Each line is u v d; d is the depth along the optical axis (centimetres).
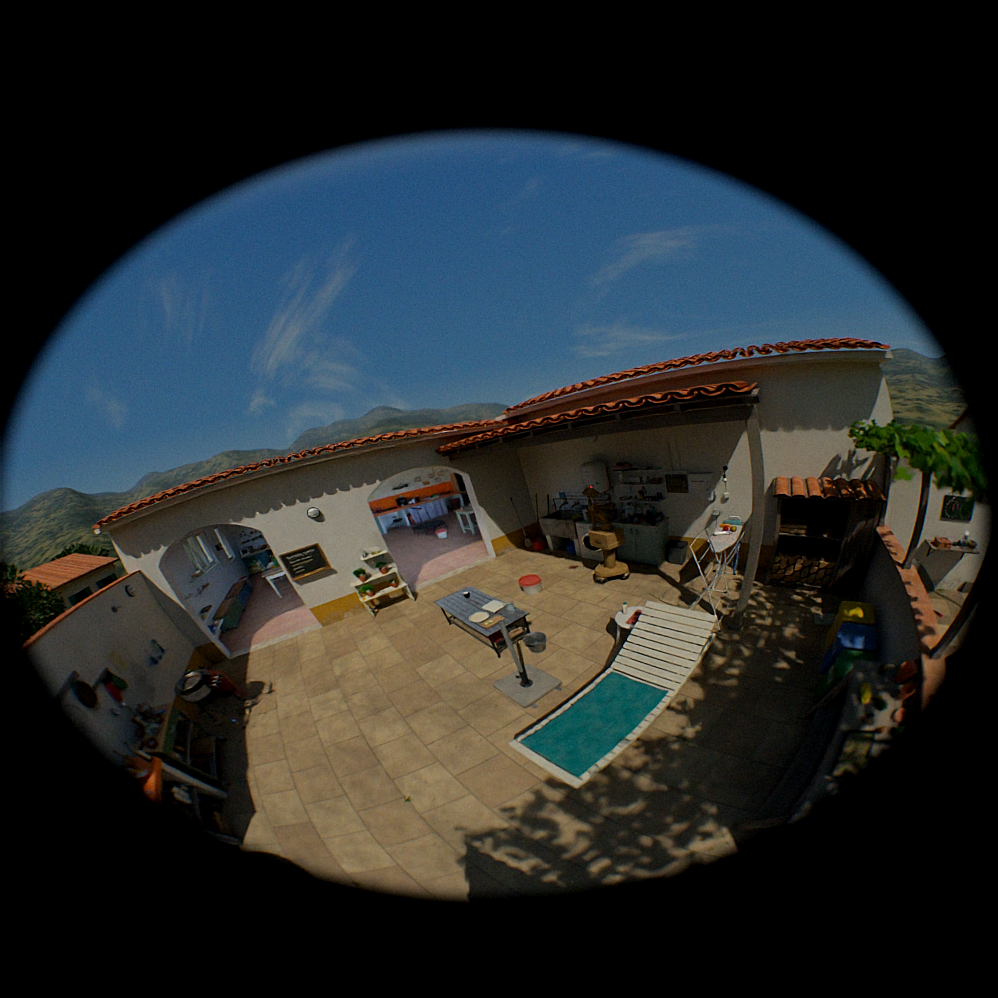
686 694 157.4
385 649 315.8
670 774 83.6
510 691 212.2
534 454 554.6
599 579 382.0
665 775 84.3
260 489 329.2
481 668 259.3
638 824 45.3
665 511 392.0
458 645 308.1
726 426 269.5
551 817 69.6
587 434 271.5
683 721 130.3
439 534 802.2
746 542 302.5
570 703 165.7
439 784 111.2
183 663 199.1
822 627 146.9
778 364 171.3
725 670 165.3
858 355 79.6
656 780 82.4
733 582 289.3
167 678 146.1
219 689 193.2
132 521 205.6
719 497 316.2
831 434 164.7
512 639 303.2
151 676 121.6
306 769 111.6
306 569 375.0
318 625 396.4
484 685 231.6
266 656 303.3
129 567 199.1
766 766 50.1
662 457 360.6
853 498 142.5
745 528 298.7
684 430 316.8
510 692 210.8
